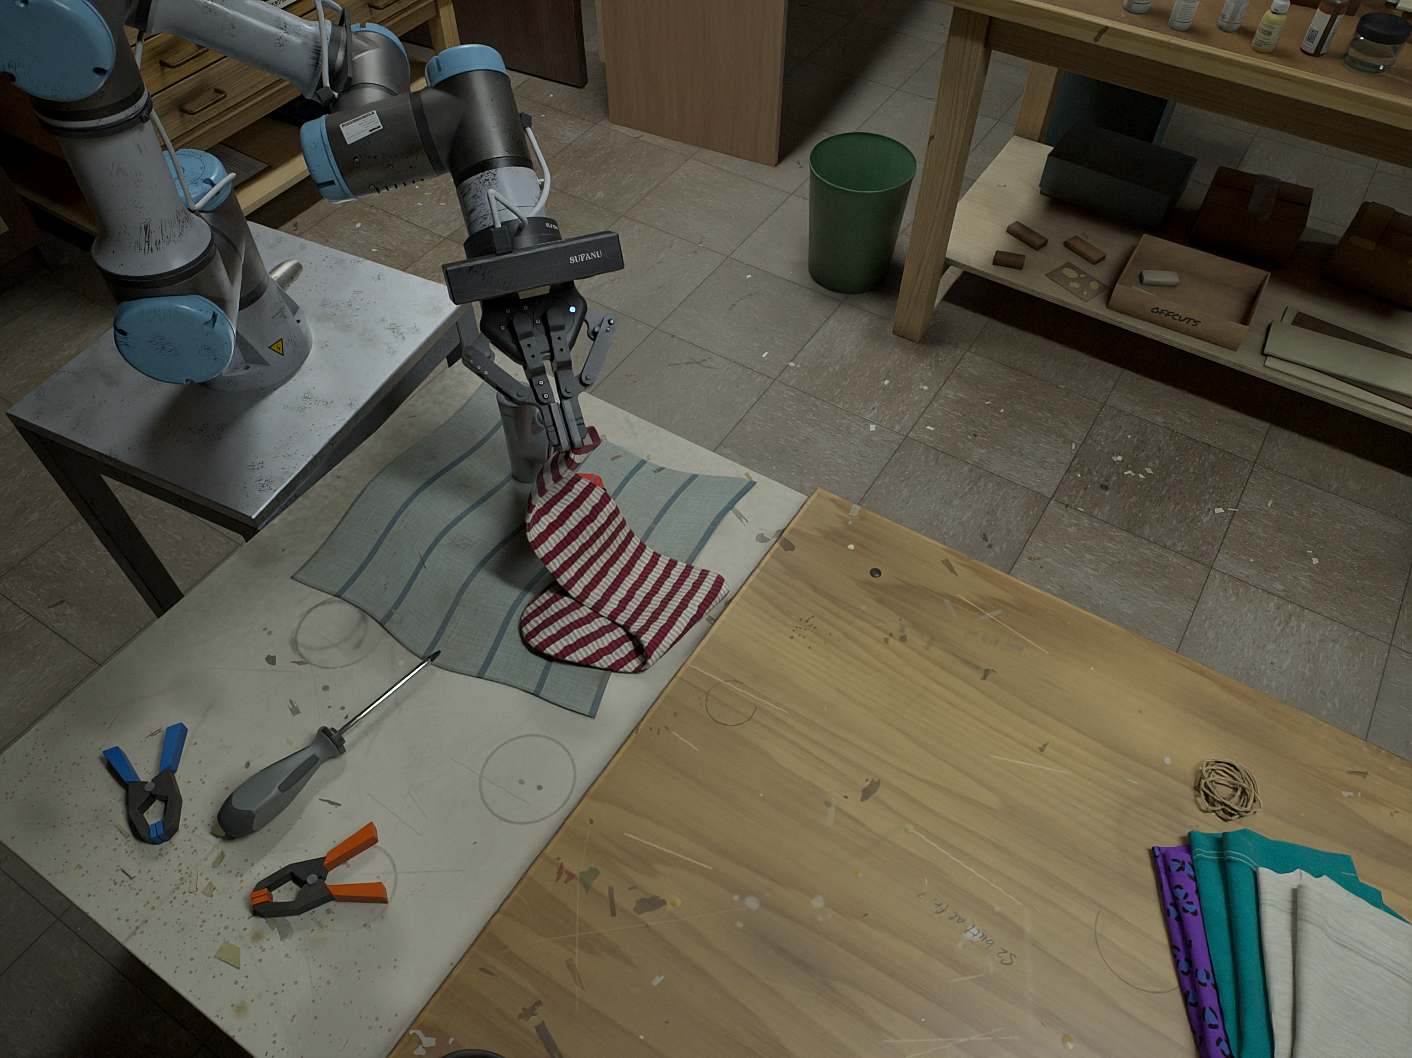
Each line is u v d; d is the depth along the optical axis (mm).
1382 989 636
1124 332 2261
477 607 861
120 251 795
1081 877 702
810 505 907
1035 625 829
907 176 2233
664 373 2177
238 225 939
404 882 719
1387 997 633
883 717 778
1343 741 766
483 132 764
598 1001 652
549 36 2819
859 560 870
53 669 1724
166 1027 1380
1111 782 745
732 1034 640
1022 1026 643
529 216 769
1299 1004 622
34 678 1714
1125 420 2093
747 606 840
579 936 677
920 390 2146
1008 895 694
